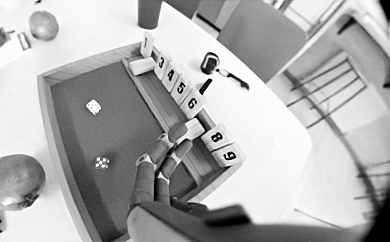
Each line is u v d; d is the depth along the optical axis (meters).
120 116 0.226
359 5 0.621
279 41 0.558
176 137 0.156
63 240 0.138
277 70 0.624
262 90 0.321
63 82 0.240
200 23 1.840
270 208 0.193
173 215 0.051
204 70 0.305
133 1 0.440
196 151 0.218
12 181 0.109
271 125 0.274
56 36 0.309
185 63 0.319
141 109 0.238
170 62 0.217
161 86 0.267
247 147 0.242
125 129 0.217
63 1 0.401
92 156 0.190
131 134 0.215
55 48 0.289
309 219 0.800
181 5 0.651
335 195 0.915
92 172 0.180
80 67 0.241
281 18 0.503
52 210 0.153
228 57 0.359
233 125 0.260
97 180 0.177
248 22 0.614
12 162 0.120
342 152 1.186
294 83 1.515
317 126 1.299
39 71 0.253
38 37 0.263
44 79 0.214
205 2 1.641
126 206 0.167
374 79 0.752
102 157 0.179
